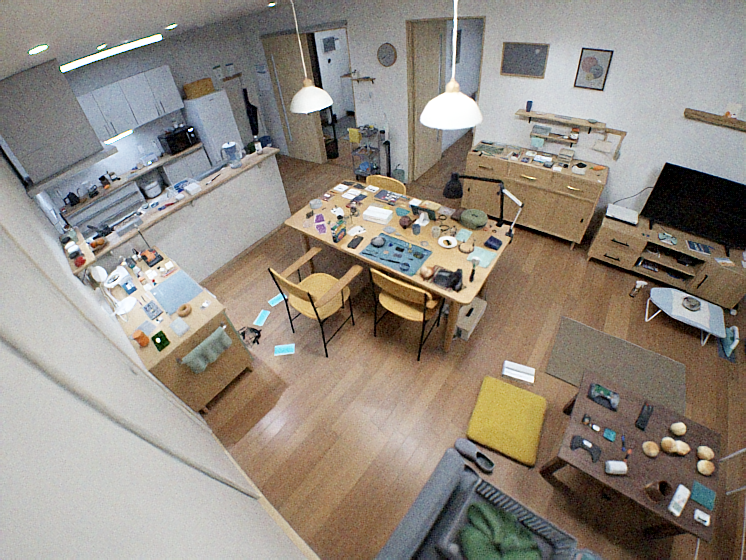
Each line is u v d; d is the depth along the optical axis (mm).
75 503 414
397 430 1950
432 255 2084
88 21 1076
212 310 1953
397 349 2402
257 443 2026
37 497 349
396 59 3282
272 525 1512
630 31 1785
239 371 2307
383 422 2005
